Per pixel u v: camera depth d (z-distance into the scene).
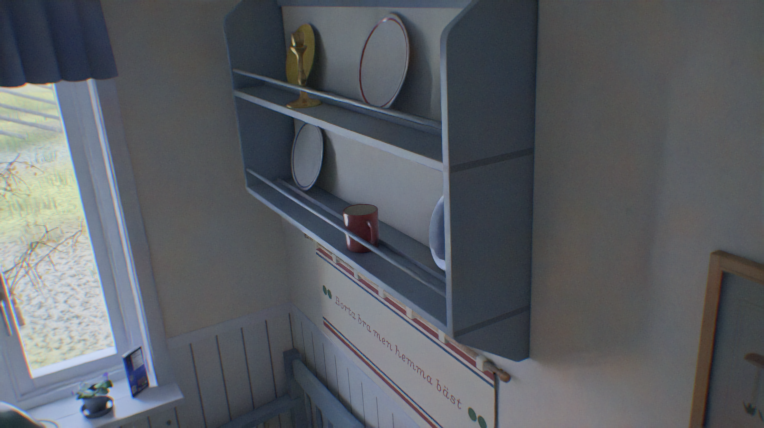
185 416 2.404
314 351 2.387
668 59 0.853
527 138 1.097
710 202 0.847
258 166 2.026
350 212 1.513
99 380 2.327
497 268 1.149
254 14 1.888
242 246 2.325
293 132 2.052
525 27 1.029
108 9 1.902
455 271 1.101
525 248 1.169
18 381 2.220
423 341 1.613
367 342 1.921
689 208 0.876
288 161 2.072
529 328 1.235
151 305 2.207
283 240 2.399
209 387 2.419
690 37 0.819
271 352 2.510
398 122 1.331
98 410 2.163
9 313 2.145
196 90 2.092
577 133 1.021
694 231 0.878
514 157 1.095
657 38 0.860
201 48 2.063
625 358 1.041
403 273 1.370
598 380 1.107
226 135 2.182
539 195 1.131
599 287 1.056
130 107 2.007
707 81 0.812
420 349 1.637
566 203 1.078
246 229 2.314
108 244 2.221
